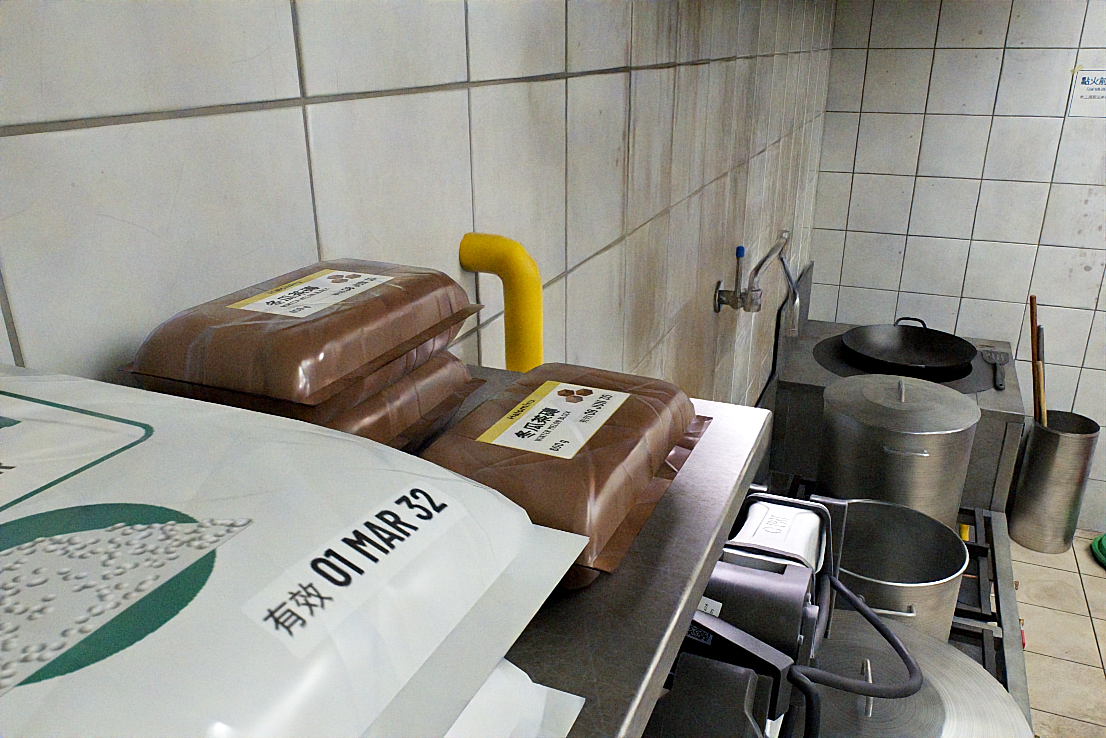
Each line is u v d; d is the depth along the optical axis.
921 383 2.233
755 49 1.697
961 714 1.106
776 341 2.602
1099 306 2.822
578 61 0.876
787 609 0.470
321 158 0.525
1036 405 2.872
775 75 1.947
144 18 0.395
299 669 0.152
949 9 2.706
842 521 0.681
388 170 0.592
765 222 2.102
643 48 1.060
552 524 0.321
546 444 0.362
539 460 0.348
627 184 1.080
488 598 0.199
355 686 0.159
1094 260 2.783
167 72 0.411
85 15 0.368
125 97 0.392
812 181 2.882
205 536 0.173
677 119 1.246
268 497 0.188
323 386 0.362
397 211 0.609
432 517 0.196
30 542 0.172
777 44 1.915
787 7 1.970
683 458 0.397
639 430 0.377
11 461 0.205
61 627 0.147
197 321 0.377
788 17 2.001
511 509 0.220
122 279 0.404
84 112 0.374
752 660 0.473
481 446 0.360
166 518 0.180
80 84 0.370
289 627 0.155
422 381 0.445
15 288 0.356
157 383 0.378
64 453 0.209
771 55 1.877
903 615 1.510
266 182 0.483
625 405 0.400
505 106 0.740
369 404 0.407
